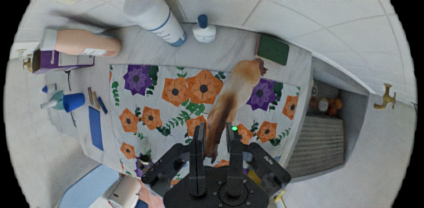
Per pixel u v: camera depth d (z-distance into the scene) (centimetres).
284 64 30.2
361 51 12.8
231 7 19.9
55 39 8.9
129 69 33.5
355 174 39.7
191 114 36.9
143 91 35.3
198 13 24.4
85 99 35.8
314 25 16.1
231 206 6.9
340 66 31.0
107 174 95.4
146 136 38.9
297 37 25.5
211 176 9.5
